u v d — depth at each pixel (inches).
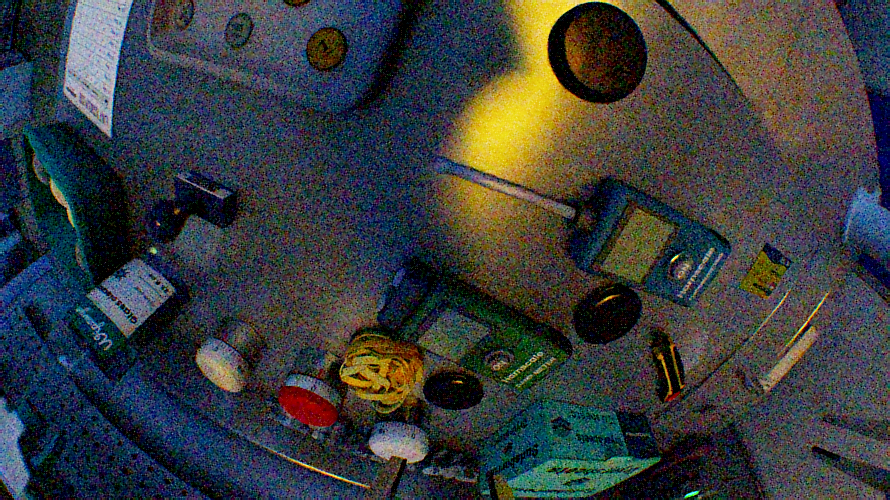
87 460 3.51
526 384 8.84
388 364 8.64
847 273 9.79
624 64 5.08
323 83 5.87
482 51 5.67
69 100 5.74
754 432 24.87
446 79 6.00
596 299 7.96
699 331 8.88
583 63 5.20
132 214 8.31
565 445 8.89
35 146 3.90
